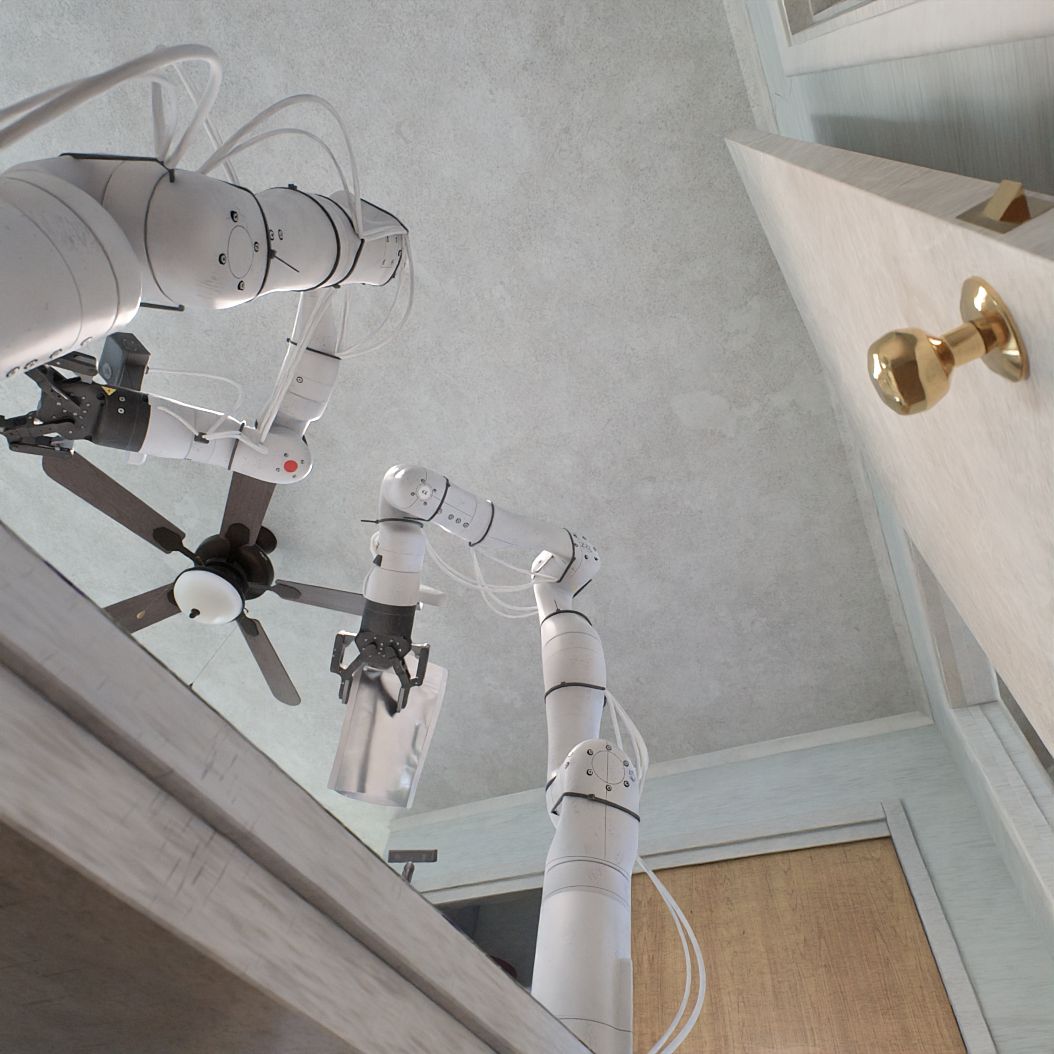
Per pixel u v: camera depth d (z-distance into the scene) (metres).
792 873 2.381
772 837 2.498
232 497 2.059
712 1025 2.125
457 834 3.216
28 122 0.239
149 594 2.365
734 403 1.978
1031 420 0.382
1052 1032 1.749
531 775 3.111
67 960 0.381
